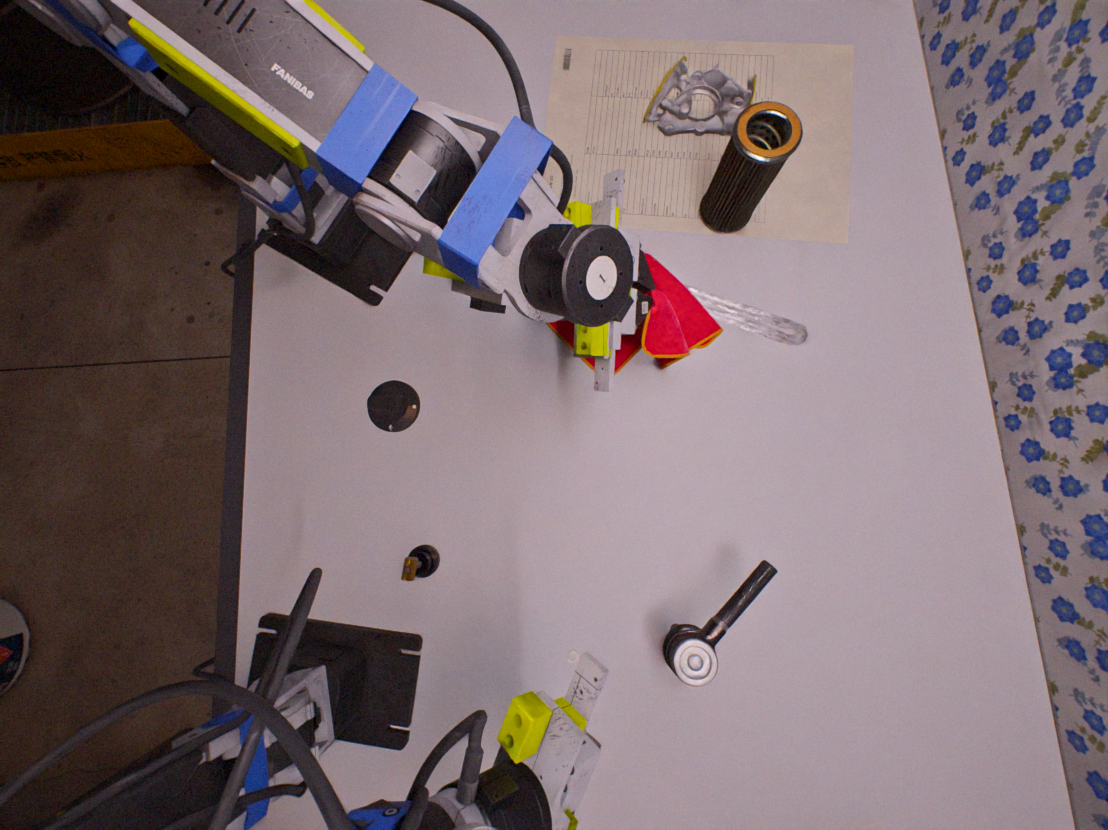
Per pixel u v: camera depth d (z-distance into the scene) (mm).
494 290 291
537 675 547
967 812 495
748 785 514
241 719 372
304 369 625
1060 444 477
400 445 600
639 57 655
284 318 638
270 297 644
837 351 576
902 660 521
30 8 270
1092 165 433
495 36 313
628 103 646
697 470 568
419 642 552
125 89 1476
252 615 582
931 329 571
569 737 284
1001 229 528
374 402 571
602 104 649
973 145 557
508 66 298
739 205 545
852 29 638
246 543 596
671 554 556
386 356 619
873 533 542
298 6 245
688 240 611
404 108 268
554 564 564
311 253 637
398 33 691
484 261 281
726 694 529
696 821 513
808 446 562
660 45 656
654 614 547
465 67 674
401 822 234
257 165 433
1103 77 420
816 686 524
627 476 573
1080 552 465
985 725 506
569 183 335
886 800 502
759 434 568
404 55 685
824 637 530
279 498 601
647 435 578
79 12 226
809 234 600
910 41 629
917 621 526
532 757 297
